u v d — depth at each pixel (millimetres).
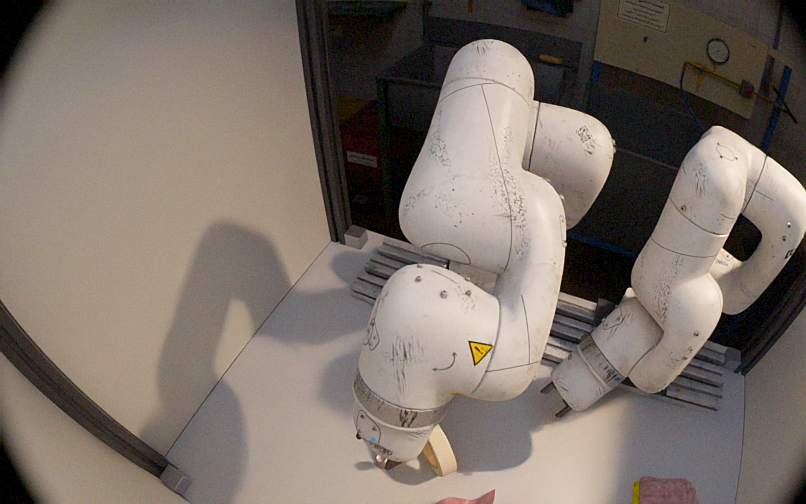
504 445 630
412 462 615
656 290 378
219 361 700
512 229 279
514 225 278
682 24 1082
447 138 294
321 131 766
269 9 533
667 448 588
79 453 255
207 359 666
